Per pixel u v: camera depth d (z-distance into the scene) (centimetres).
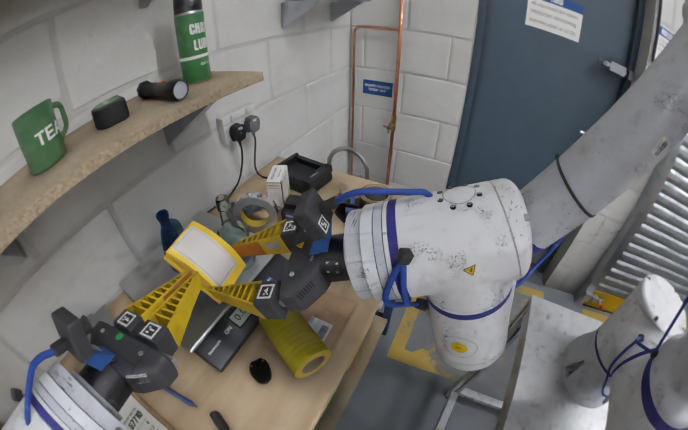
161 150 63.2
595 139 22.9
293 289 27.5
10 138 24.9
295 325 48.4
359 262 25.6
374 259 24.8
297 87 110.5
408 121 150.7
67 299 43.5
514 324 70.2
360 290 26.6
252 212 84.9
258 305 27.7
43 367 34.5
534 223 30.5
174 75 58.9
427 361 134.5
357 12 125.2
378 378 128.3
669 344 18.8
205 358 46.4
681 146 70.7
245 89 84.4
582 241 136.7
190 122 54.5
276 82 97.1
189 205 77.8
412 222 24.4
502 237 21.3
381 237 24.9
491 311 25.2
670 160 77.5
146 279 56.3
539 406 42.9
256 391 45.5
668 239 95.3
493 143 149.8
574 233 140.2
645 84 16.2
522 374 49.5
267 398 44.6
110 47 39.9
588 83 102.8
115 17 37.5
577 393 41.1
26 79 24.4
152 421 36.4
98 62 38.8
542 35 102.7
